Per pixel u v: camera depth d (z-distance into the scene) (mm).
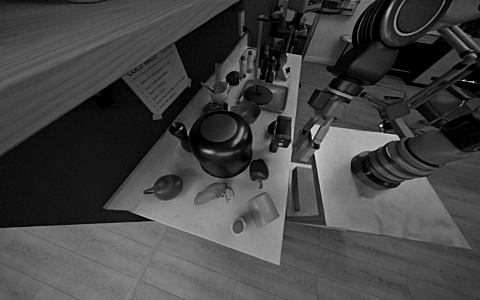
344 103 177
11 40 91
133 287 896
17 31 100
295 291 919
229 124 378
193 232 374
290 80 831
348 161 664
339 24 2265
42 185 222
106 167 310
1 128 68
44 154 216
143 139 387
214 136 353
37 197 220
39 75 74
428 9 116
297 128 1765
